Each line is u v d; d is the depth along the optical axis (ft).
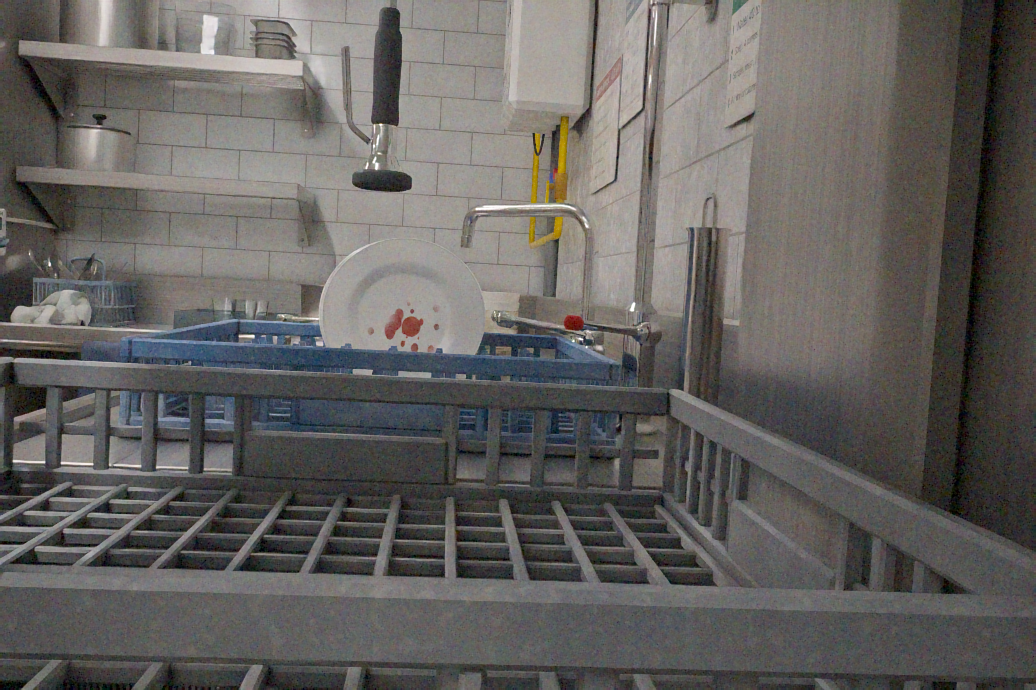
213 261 9.596
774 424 2.363
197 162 9.518
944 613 0.758
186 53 8.455
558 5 6.978
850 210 1.978
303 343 4.265
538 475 2.362
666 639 0.742
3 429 2.253
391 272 4.512
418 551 1.933
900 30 1.629
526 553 1.949
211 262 9.595
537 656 0.736
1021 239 1.382
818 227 2.145
